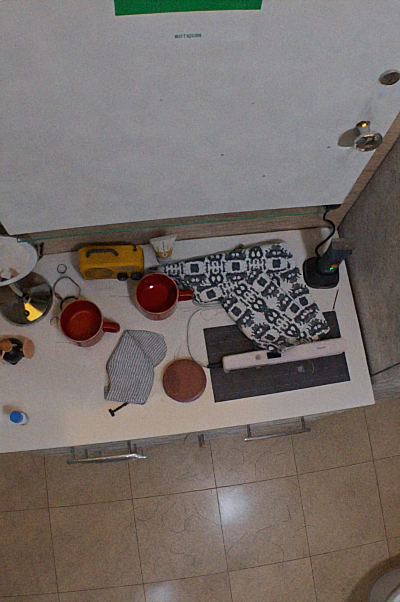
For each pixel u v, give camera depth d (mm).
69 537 1684
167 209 663
